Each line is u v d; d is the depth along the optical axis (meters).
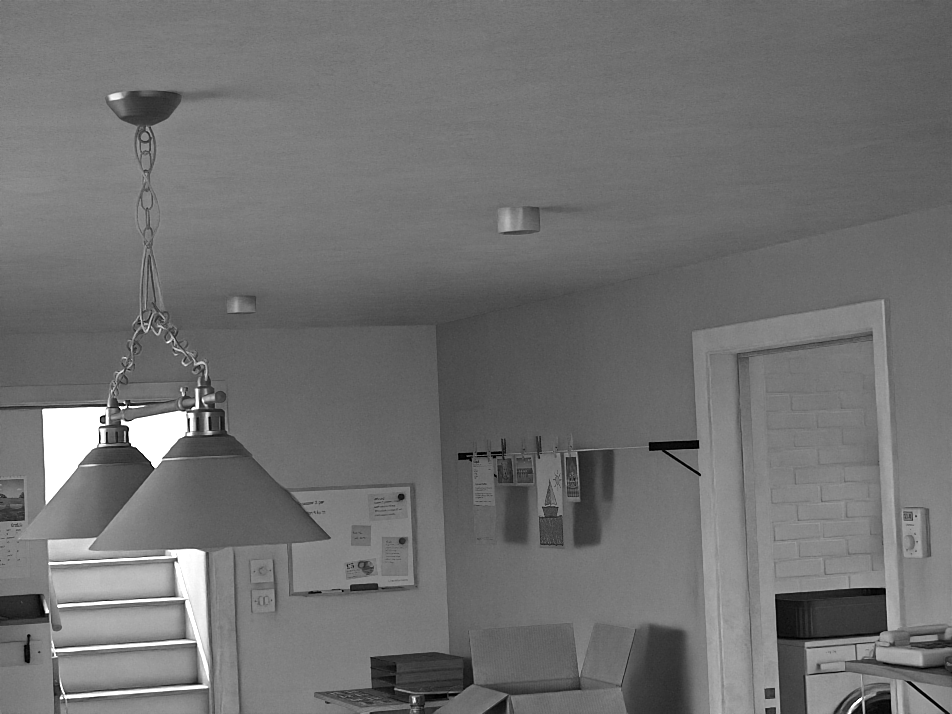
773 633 5.910
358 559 7.940
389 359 8.040
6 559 8.674
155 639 9.958
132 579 10.163
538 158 3.743
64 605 9.844
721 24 2.633
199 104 3.043
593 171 3.945
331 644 7.895
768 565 5.918
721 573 5.866
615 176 4.029
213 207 4.232
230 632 7.748
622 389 6.463
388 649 7.969
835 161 3.947
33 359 7.581
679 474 6.096
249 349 7.856
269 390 7.872
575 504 6.838
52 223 4.376
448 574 8.040
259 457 7.844
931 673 4.350
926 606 4.862
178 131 3.275
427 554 8.045
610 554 6.580
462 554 7.884
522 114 3.258
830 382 8.685
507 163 3.790
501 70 2.883
